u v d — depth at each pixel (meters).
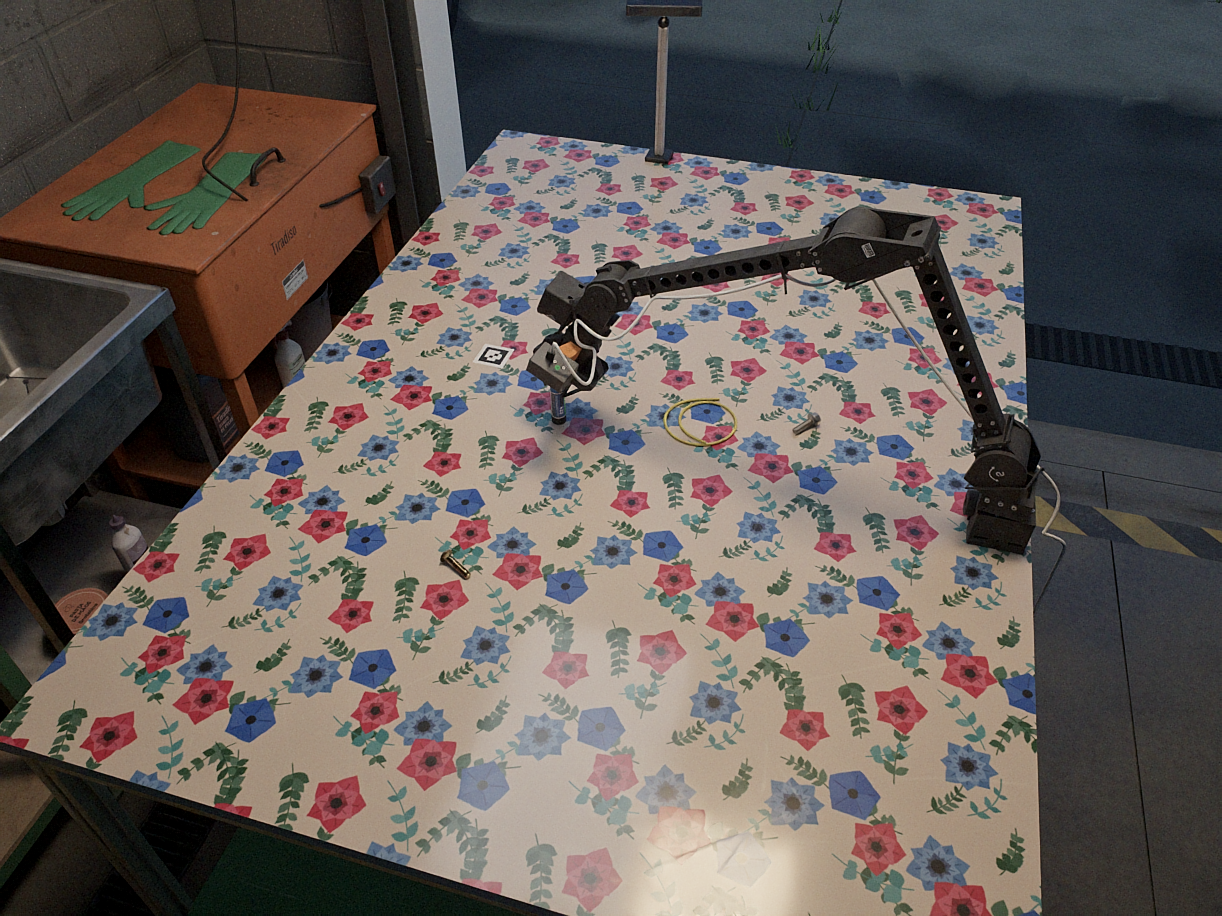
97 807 1.407
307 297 2.351
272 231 2.158
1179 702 2.247
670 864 1.119
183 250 1.973
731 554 1.461
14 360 2.116
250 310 2.134
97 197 2.126
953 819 1.158
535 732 1.243
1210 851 1.991
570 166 2.369
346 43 2.527
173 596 1.404
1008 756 1.218
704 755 1.219
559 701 1.276
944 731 1.244
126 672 1.310
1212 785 2.097
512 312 1.921
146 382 1.991
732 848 1.133
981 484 1.398
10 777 1.910
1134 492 2.742
